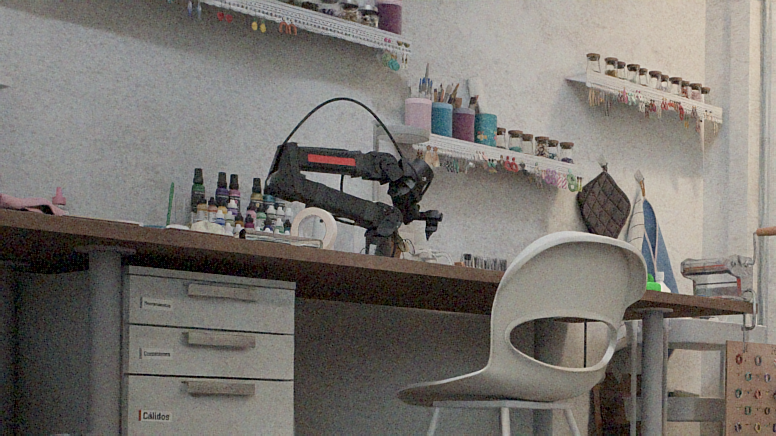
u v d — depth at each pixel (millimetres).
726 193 5217
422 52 4272
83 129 3475
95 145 3498
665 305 4033
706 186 5277
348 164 3424
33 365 3150
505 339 3368
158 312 2947
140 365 2919
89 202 3489
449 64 4352
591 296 3510
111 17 3525
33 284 3152
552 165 4551
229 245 2910
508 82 4538
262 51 3853
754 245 4210
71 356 3043
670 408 4595
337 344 4051
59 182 3431
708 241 5270
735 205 5176
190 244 2843
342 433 4069
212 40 3738
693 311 4226
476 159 4302
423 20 4273
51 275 3100
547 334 4412
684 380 5221
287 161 3326
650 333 4126
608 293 3570
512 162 4411
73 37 3453
